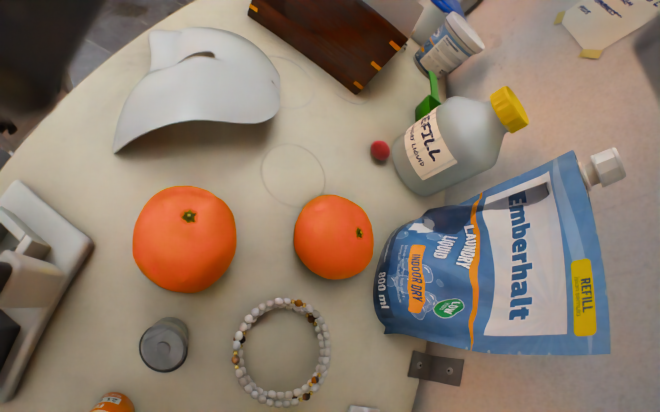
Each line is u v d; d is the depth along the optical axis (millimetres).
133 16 1044
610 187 158
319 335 195
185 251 130
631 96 153
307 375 184
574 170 136
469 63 478
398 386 218
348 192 264
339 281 226
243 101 188
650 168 126
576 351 89
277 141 242
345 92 316
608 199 157
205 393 145
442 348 246
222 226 150
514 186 191
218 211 151
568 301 108
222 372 156
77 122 153
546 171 166
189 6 242
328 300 215
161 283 130
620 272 127
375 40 254
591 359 119
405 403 214
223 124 219
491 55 415
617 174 109
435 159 261
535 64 300
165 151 186
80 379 107
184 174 189
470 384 195
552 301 117
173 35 190
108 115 168
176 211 138
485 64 422
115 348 127
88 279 132
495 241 182
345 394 192
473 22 542
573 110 219
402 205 298
